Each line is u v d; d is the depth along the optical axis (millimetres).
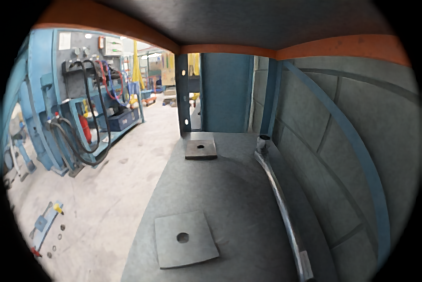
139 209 678
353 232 83
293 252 118
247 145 437
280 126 447
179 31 219
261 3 94
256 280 99
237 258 138
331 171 187
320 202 200
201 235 167
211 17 156
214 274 115
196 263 129
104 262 291
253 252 144
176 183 283
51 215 310
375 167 78
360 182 105
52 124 484
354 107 125
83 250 282
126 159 1139
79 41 613
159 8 106
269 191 258
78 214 480
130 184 859
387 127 57
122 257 366
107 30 78
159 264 115
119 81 1400
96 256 298
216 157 372
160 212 211
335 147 180
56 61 422
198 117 1646
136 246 139
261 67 610
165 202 233
